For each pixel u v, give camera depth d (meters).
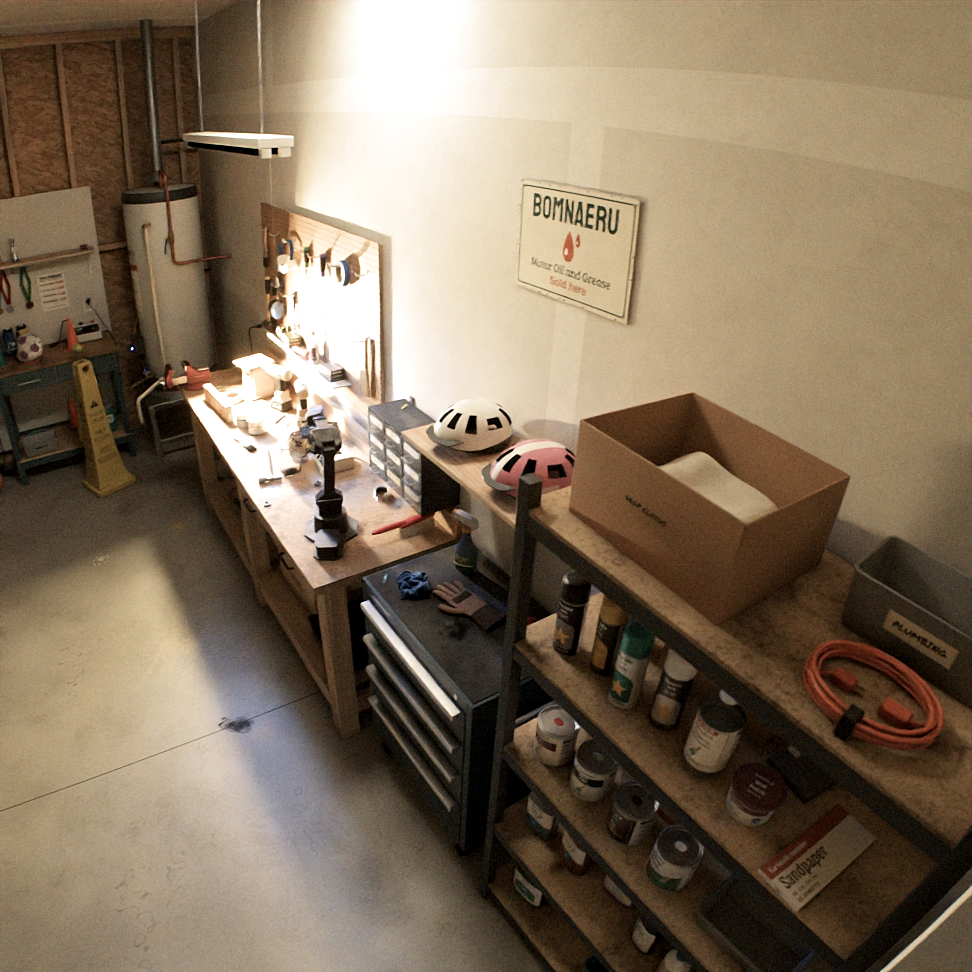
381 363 2.781
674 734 1.324
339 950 2.023
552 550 1.321
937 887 0.741
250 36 3.176
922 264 0.985
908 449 1.099
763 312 1.284
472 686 1.904
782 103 1.099
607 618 1.380
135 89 4.111
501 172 1.835
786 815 1.149
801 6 0.997
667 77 1.287
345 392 3.162
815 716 0.910
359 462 3.045
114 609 3.403
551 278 1.786
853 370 1.153
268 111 3.198
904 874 1.022
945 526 1.069
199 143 2.623
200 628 3.339
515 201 1.822
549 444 1.811
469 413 1.969
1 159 3.815
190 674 3.064
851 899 0.991
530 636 1.565
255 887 2.194
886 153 0.973
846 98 0.996
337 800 2.551
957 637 0.897
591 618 1.626
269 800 2.522
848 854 1.056
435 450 2.024
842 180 1.057
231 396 3.591
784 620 1.093
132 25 3.722
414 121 2.122
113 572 3.667
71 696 2.863
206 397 3.548
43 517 4.090
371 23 2.169
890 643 1.004
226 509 3.915
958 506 1.040
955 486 1.037
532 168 1.724
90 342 4.508
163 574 3.686
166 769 2.592
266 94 3.168
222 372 3.920
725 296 1.350
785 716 0.926
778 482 1.268
